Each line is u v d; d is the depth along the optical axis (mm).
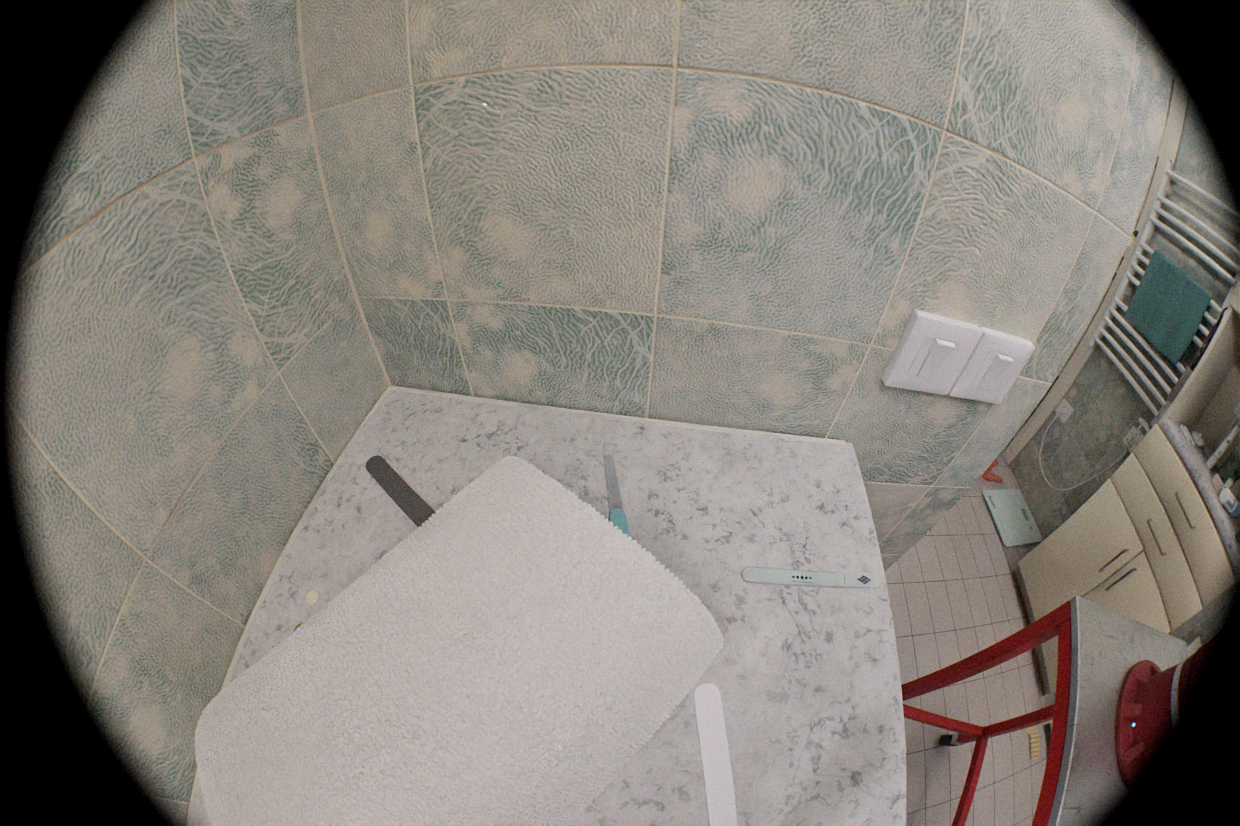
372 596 182
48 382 62
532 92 238
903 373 348
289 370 297
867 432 421
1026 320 289
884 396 383
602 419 443
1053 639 754
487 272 348
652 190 284
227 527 222
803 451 419
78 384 86
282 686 130
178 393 175
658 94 234
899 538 572
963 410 378
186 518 179
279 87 193
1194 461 371
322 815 82
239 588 225
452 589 186
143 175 105
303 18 172
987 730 571
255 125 187
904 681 894
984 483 1452
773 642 273
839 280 309
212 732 93
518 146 268
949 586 1115
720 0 181
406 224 319
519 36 208
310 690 132
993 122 187
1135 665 186
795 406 409
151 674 106
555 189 290
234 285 218
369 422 419
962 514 1339
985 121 189
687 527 350
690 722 229
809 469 401
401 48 209
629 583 193
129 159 89
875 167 241
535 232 317
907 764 694
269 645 219
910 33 165
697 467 400
